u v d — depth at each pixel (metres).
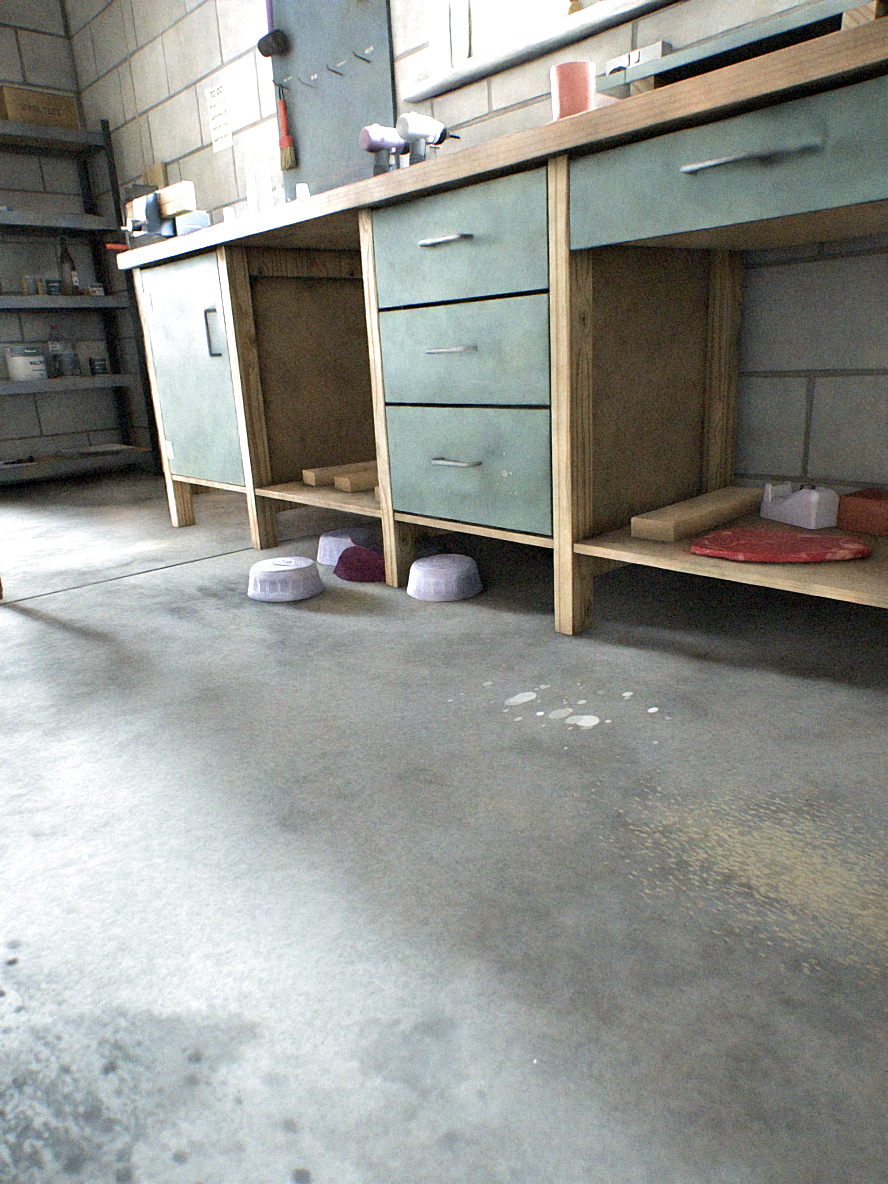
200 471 2.608
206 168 3.288
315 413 2.527
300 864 0.928
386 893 0.870
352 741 1.211
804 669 1.370
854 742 1.125
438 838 0.961
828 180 1.071
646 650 1.492
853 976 0.726
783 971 0.736
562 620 1.592
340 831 0.987
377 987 0.744
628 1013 0.700
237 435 2.378
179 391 2.589
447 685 1.390
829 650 1.443
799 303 1.710
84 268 4.119
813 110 1.066
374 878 0.896
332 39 2.553
